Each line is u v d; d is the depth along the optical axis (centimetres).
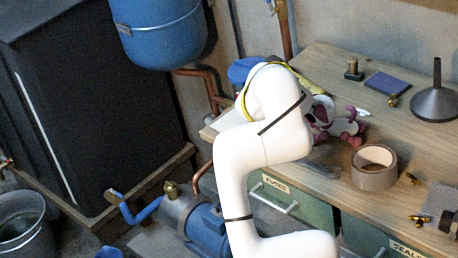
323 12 178.6
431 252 123.4
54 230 274.5
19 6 217.4
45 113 219.7
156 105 252.4
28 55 207.0
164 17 194.7
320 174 143.9
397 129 150.3
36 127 231.6
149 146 256.9
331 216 145.1
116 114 239.9
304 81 165.1
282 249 109.6
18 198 261.3
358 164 141.8
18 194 260.3
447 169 137.5
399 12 159.6
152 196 268.7
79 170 236.3
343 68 173.2
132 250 250.8
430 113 149.4
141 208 266.5
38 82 212.8
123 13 196.3
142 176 259.5
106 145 241.4
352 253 208.8
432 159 140.6
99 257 242.0
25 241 241.6
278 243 110.6
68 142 228.8
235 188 111.1
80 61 221.4
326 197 139.0
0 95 242.3
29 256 246.7
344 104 161.3
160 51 201.0
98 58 226.2
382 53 171.2
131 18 195.8
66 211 257.5
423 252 128.2
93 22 220.0
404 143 146.2
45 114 219.8
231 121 164.4
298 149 111.8
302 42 191.8
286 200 155.6
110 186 249.3
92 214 248.3
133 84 241.0
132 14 194.6
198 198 238.1
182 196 239.2
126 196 255.3
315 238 109.9
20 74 212.0
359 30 172.6
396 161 135.3
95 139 236.8
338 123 148.4
